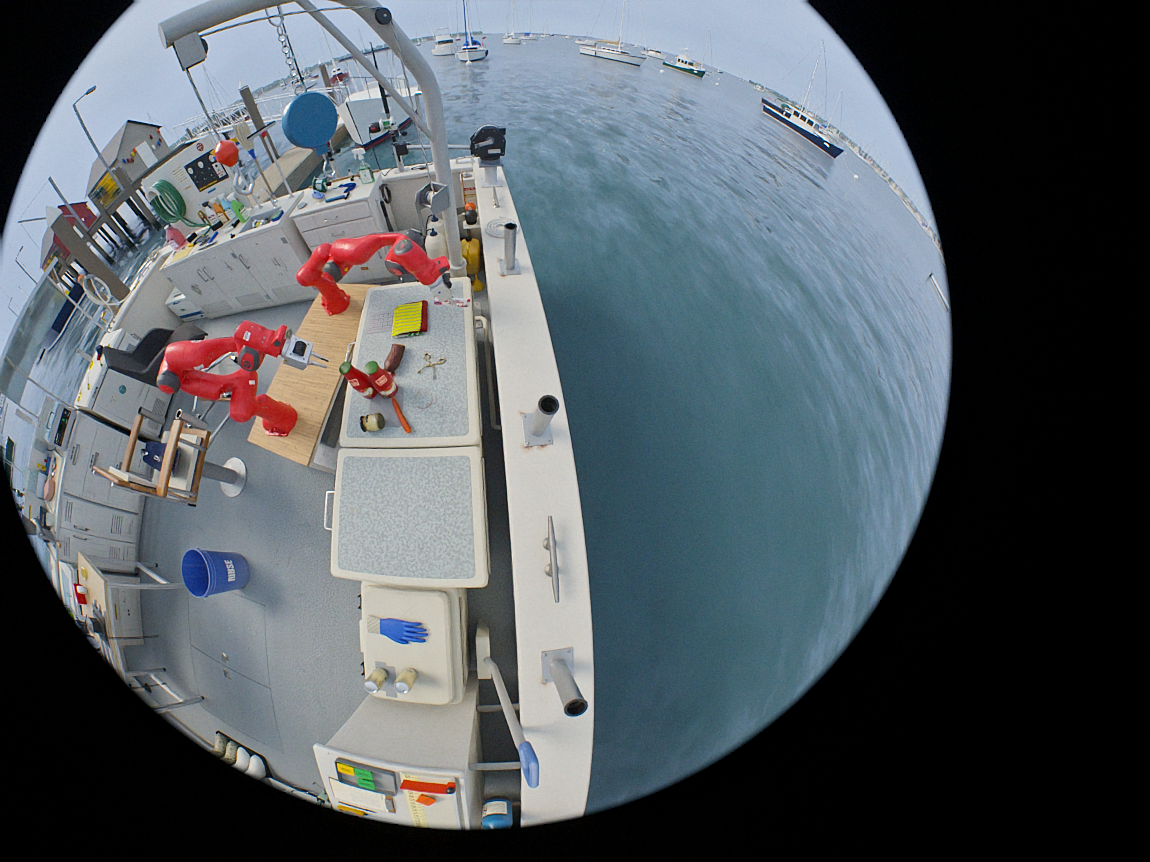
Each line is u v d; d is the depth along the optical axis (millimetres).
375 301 1441
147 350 1428
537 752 289
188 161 1361
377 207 1869
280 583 1162
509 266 1238
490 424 1675
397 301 1426
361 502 918
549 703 401
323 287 1445
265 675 776
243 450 1644
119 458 1191
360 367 1232
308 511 1425
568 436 850
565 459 811
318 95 552
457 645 751
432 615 797
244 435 1709
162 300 2183
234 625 946
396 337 1288
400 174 1967
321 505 1448
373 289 1494
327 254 1157
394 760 280
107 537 814
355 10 447
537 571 641
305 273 1305
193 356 709
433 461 992
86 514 699
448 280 1051
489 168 1624
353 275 2262
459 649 742
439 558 803
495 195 1546
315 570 1227
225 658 787
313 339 1539
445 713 565
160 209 1530
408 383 1172
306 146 624
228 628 923
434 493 928
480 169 1889
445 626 771
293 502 1453
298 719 615
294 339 895
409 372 1200
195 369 732
